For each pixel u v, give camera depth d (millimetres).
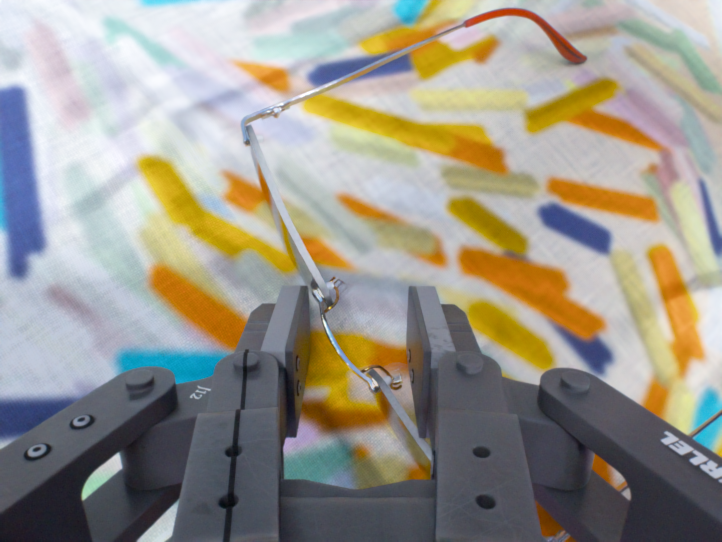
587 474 101
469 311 171
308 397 154
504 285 177
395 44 201
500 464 73
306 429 151
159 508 99
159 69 179
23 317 147
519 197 189
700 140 213
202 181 169
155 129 172
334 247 170
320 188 176
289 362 112
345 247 171
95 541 90
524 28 215
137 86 176
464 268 176
